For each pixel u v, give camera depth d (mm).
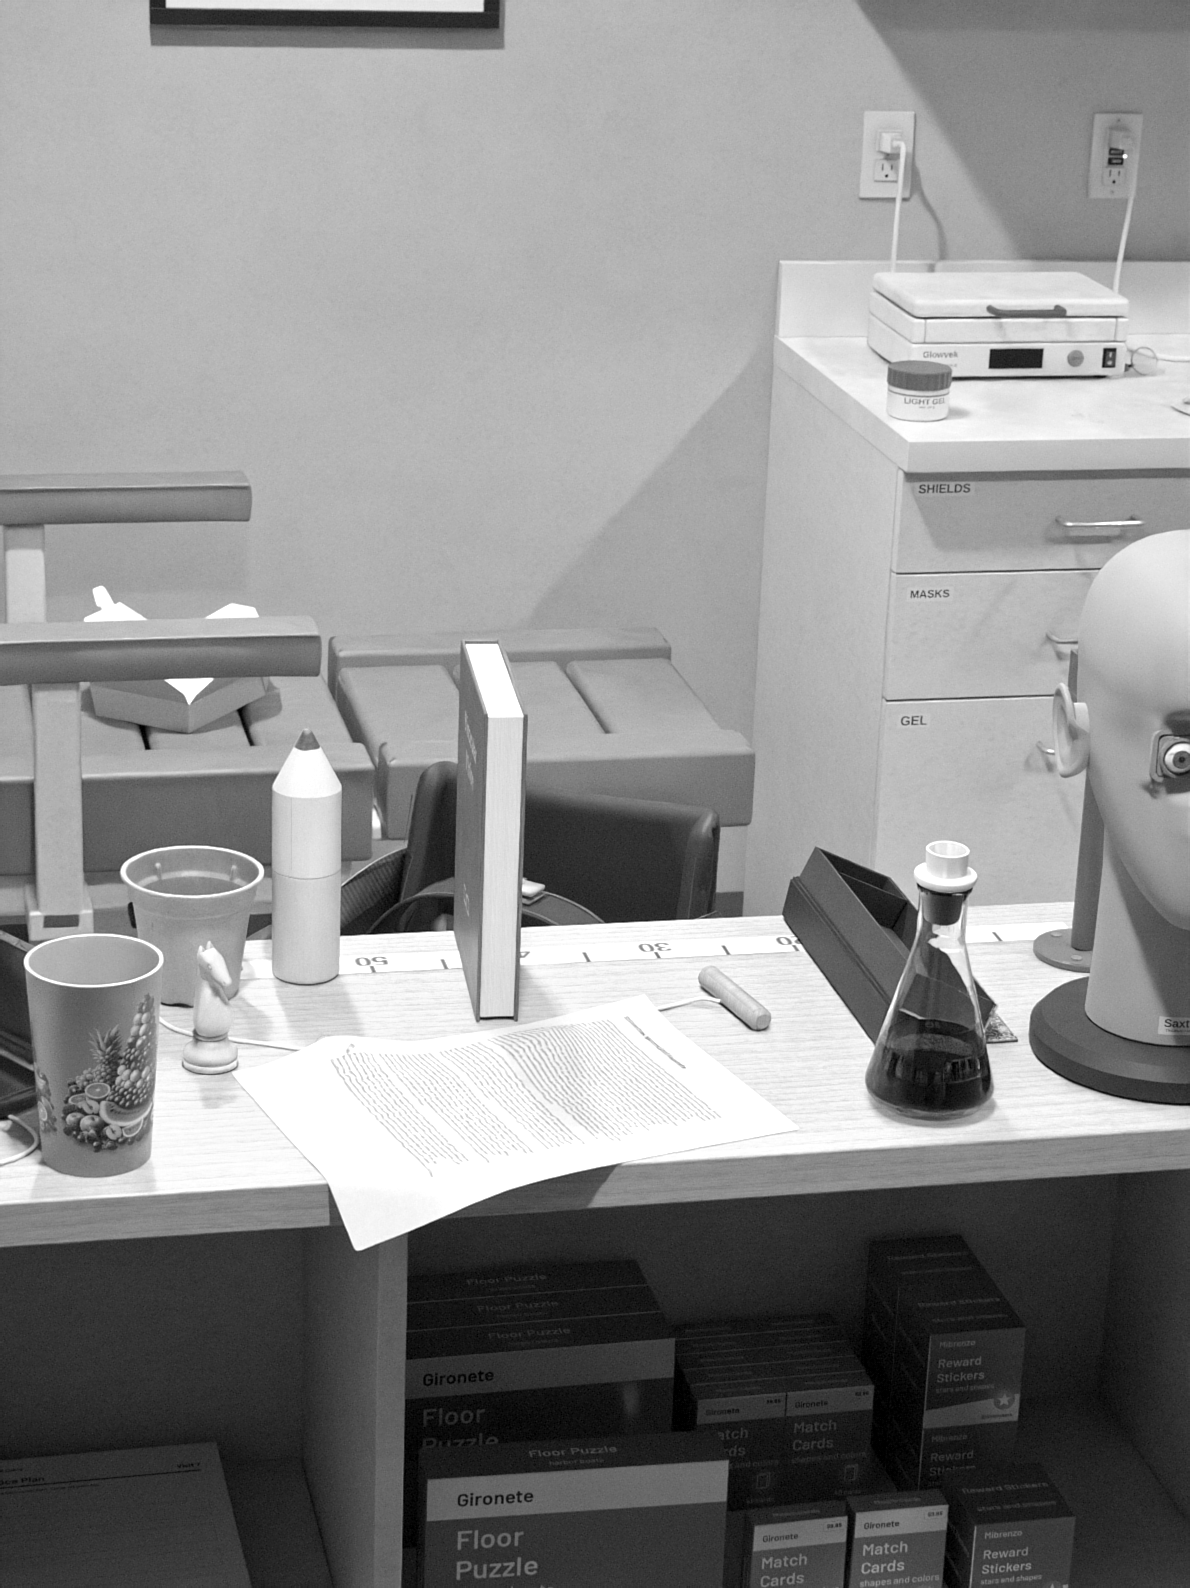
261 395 4289
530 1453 2155
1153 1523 2382
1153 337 4489
